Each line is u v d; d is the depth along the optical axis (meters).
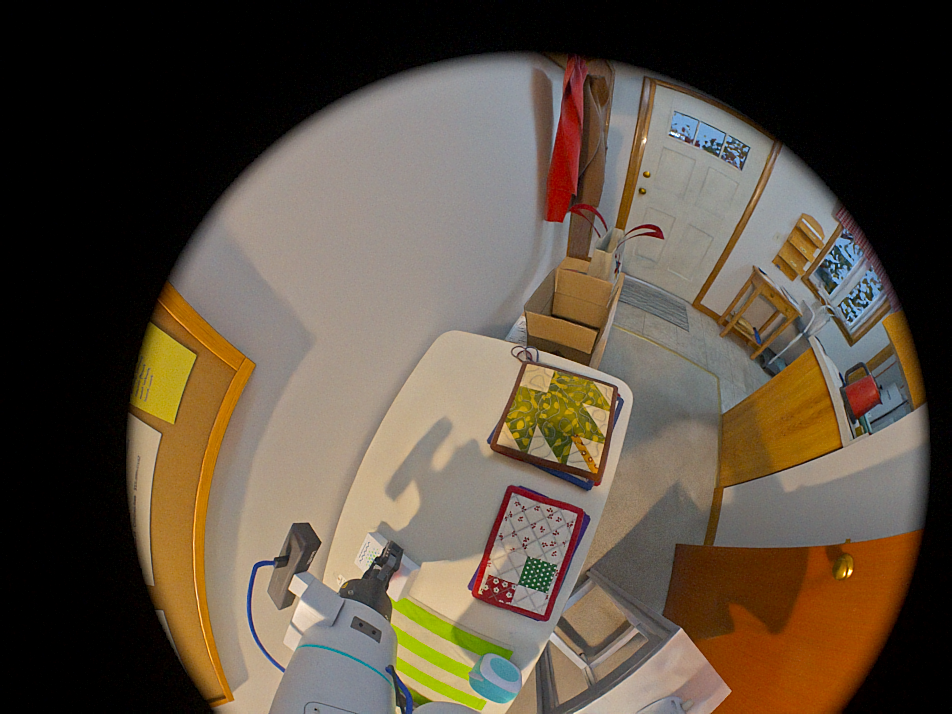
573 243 1.093
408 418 0.398
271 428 0.175
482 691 0.202
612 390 0.386
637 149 0.426
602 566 1.008
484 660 0.245
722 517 0.944
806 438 0.473
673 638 0.287
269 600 0.167
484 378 0.418
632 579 0.981
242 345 0.091
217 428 0.082
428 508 0.352
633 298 1.542
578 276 0.624
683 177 0.491
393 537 0.337
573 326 0.540
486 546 0.324
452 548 0.334
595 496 0.355
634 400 1.255
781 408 0.656
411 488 0.361
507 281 0.647
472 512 0.350
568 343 0.621
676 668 0.264
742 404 1.010
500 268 0.564
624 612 0.816
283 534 0.218
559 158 0.309
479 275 0.494
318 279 0.151
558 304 0.772
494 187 0.300
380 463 0.374
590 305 0.718
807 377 0.461
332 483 0.325
